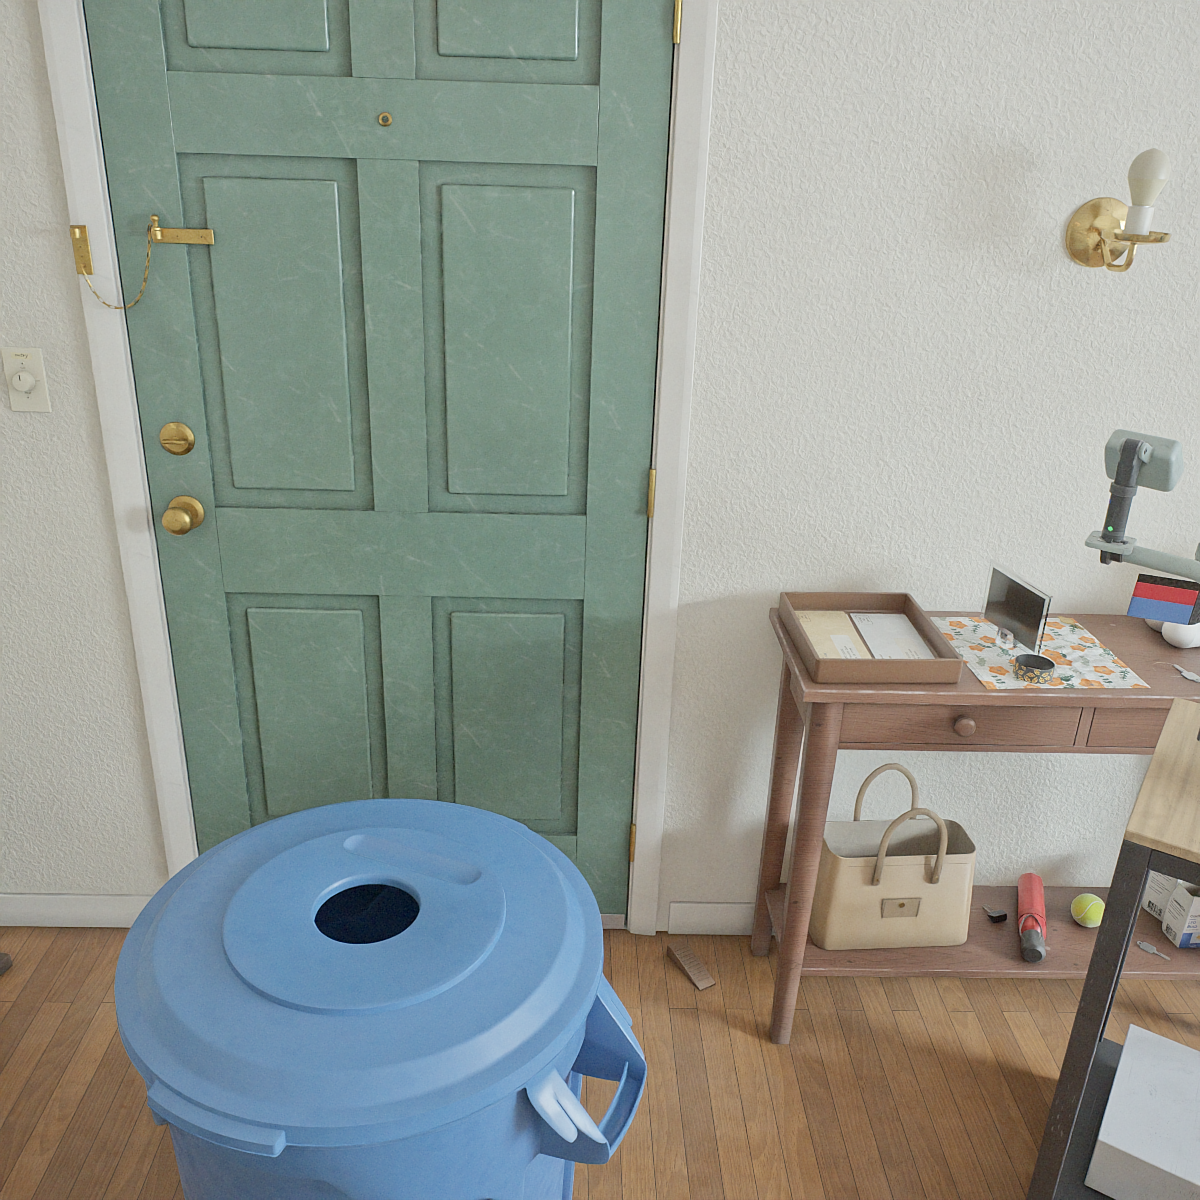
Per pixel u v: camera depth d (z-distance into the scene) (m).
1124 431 1.504
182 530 1.978
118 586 2.087
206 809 2.291
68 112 1.747
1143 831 1.403
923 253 1.870
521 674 2.183
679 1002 2.240
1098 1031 1.519
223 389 1.948
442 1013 1.204
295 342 1.915
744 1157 1.907
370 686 2.196
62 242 1.838
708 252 1.863
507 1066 1.173
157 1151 1.882
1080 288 1.898
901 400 1.971
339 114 1.768
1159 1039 1.853
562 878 1.443
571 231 1.851
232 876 1.409
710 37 1.719
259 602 2.119
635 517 2.051
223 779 2.263
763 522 2.059
